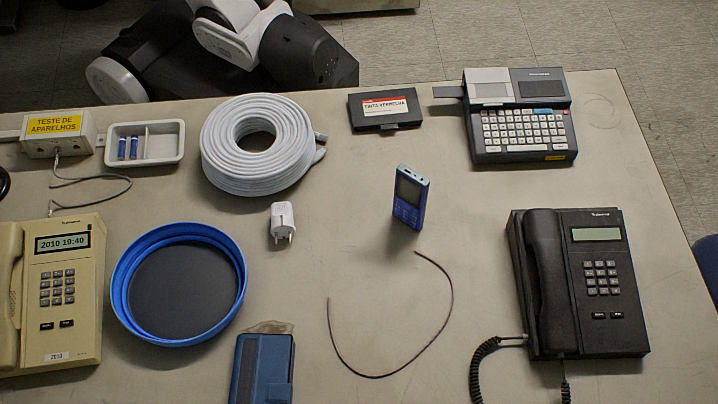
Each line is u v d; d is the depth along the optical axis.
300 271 0.980
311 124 1.125
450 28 2.306
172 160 1.056
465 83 1.122
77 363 0.889
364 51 2.245
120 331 0.928
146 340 0.892
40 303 0.903
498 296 0.961
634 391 0.890
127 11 2.336
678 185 1.969
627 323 0.906
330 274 0.977
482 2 2.377
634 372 0.904
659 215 1.036
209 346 0.918
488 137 1.073
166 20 2.040
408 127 1.123
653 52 2.255
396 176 0.949
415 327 0.935
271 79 1.919
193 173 1.070
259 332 0.929
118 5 2.352
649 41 2.282
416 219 0.994
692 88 2.171
